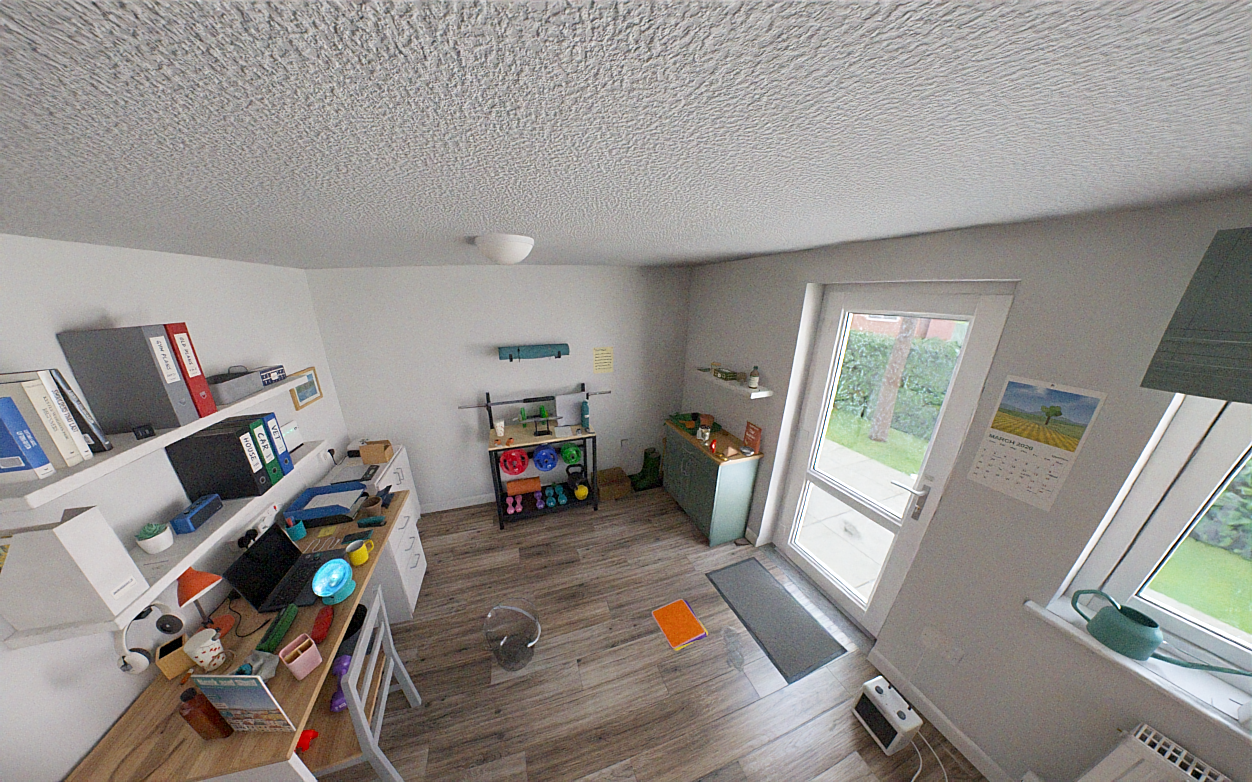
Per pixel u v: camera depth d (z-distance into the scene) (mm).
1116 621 813
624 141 525
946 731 1246
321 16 247
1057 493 932
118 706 817
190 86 304
